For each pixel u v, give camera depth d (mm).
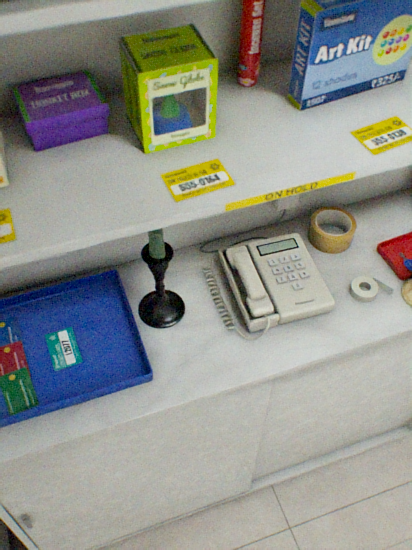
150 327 1172
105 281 1236
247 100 937
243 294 1192
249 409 1306
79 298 1210
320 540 1781
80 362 1116
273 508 1837
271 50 985
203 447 1385
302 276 1199
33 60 857
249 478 1695
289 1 927
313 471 1910
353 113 920
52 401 1069
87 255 1213
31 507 1303
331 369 1350
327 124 903
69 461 1190
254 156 856
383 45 898
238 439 1424
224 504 1843
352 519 1819
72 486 1293
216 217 1261
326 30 826
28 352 1131
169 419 1201
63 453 1152
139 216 780
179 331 1167
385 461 1933
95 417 1054
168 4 556
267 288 1188
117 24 859
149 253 1053
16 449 1016
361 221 1356
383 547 1771
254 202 817
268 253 1240
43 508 1332
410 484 1887
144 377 1076
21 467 1136
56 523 1433
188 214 789
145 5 549
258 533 1791
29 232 760
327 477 1898
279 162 848
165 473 1429
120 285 1226
